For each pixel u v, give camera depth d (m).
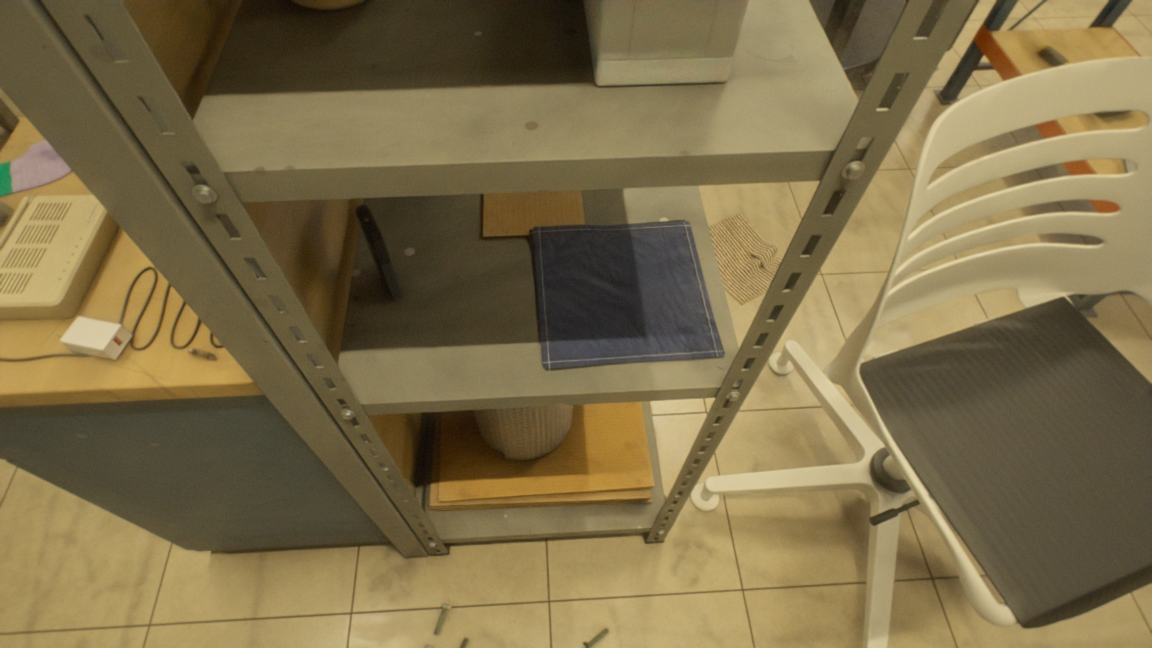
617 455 1.283
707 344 0.766
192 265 0.490
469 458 1.277
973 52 2.002
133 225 0.450
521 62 0.490
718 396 0.751
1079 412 0.921
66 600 1.269
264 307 0.549
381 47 0.500
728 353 0.762
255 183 0.432
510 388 0.735
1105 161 1.613
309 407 0.706
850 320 1.654
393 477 1.013
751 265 1.735
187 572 1.300
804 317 1.659
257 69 0.484
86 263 0.734
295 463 0.895
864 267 1.752
